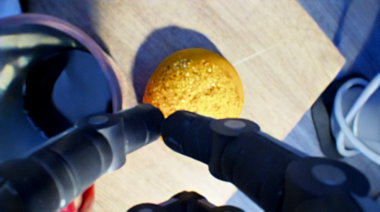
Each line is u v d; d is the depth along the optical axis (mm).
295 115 223
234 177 71
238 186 70
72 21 187
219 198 221
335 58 223
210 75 173
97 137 78
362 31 1043
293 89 220
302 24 215
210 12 202
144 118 97
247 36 208
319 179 51
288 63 216
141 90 200
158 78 177
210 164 84
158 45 199
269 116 219
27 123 164
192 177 215
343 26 1025
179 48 201
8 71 139
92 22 189
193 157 88
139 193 209
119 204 208
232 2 203
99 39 191
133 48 196
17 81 155
